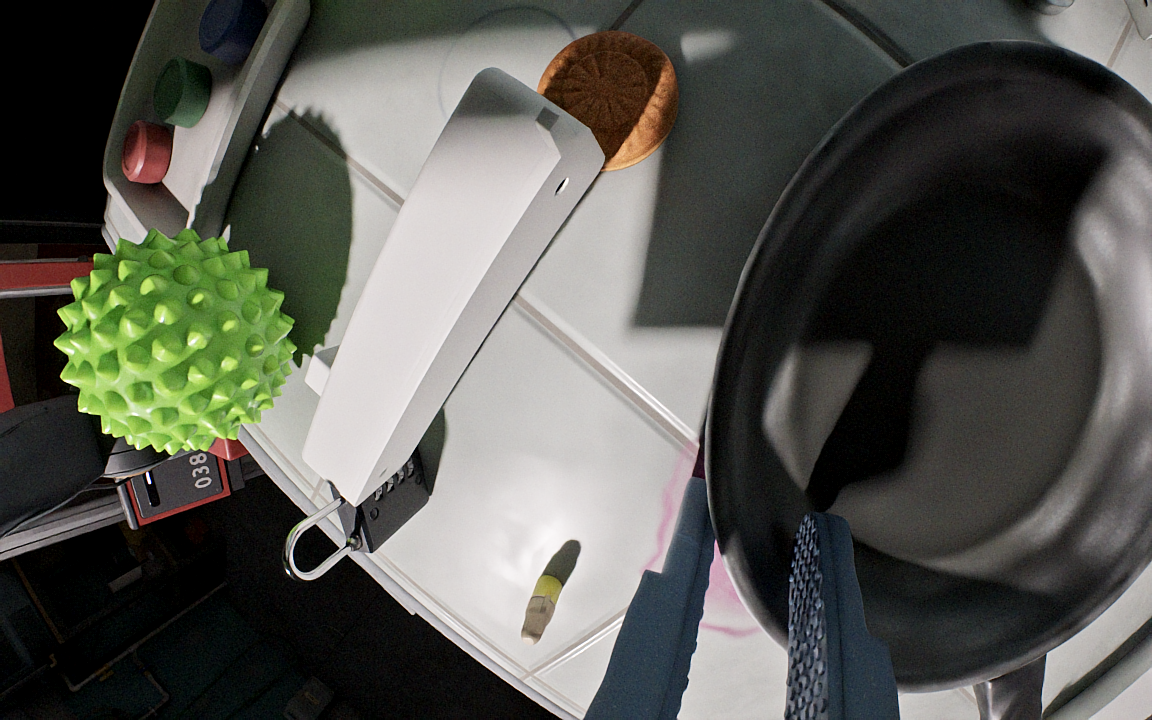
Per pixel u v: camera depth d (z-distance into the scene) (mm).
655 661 65
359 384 89
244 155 139
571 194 83
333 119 130
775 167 103
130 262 82
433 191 69
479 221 69
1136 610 91
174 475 477
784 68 95
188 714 1235
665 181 112
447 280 74
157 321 86
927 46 81
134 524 420
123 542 1517
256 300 117
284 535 1473
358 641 1533
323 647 1634
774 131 101
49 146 1351
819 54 92
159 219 152
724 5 94
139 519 429
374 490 117
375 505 123
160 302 86
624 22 102
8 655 609
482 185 66
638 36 94
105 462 306
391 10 115
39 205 1666
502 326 134
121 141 144
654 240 117
